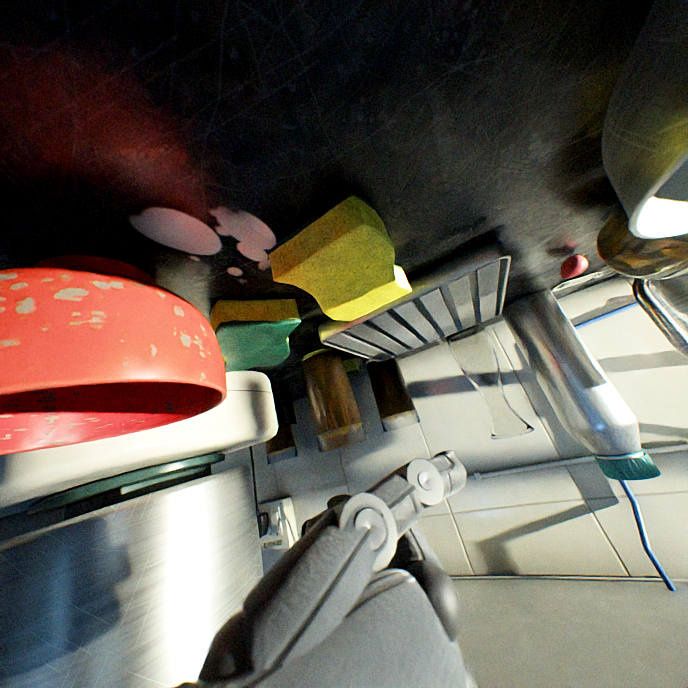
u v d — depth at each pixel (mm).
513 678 299
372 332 318
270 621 73
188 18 85
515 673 303
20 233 131
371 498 103
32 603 194
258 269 196
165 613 210
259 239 169
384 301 235
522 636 341
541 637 335
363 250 161
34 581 198
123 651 194
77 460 193
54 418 170
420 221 194
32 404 164
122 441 207
